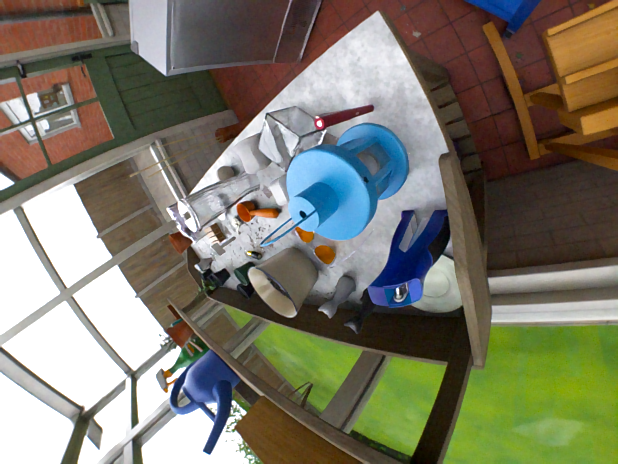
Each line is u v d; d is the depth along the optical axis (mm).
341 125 367
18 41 1197
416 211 363
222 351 459
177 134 1476
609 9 118
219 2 619
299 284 563
